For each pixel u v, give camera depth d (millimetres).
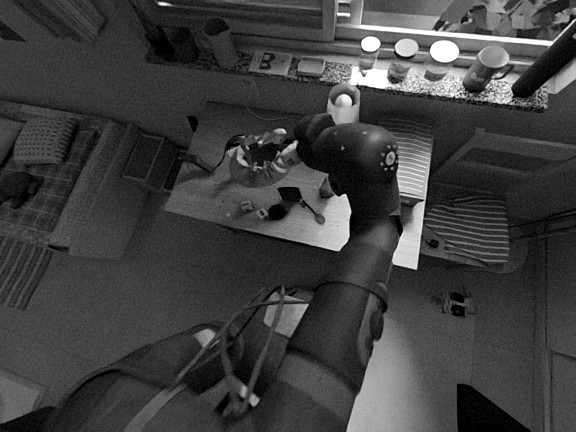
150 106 1383
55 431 171
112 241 1681
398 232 388
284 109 1113
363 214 380
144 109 1434
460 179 1325
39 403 1564
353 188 354
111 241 1673
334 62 839
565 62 615
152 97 1287
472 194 1220
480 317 1467
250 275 1668
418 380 1413
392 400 1400
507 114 840
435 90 772
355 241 362
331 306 273
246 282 1658
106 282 1756
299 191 914
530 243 1549
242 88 1029
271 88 1001
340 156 334
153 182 1667
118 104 1452
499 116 856
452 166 1080
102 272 1779
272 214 947
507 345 1416
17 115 1640
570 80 686
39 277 1809
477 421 1191
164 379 214
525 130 888
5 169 1507
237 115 1135
